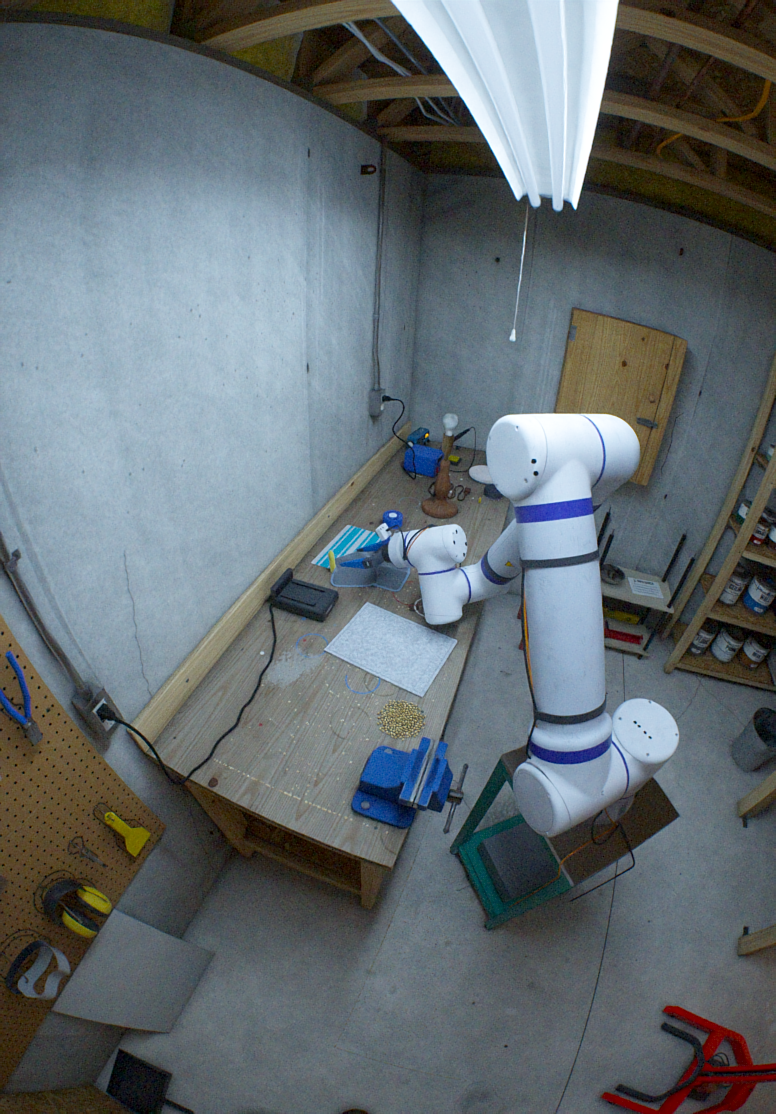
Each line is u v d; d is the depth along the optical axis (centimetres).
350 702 103.6
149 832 90.3
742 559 202.0
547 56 17.2
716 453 179.4
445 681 109.7
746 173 96.6
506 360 196.7
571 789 66.9
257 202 74.3
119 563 73.7
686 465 189.9
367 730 97.6
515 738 193.5
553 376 192.8
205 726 94.9
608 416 68.2
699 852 138.1
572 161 51.8
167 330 67.9
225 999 97.0
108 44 22.5
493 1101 67.1
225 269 75.2
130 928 81.0
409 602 132.4
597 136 117.5
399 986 107.5
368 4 29.9
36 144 26.8
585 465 63.4
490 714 204.4
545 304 174.0
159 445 76.1
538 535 65.2
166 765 85.7
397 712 101.2
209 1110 57.3
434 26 17.2
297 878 139.5
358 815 81.1
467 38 16.7
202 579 100.5
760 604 183.2
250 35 37.0
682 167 81.4
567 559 63.4
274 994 101.6
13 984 39.6
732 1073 38.0
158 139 44.3
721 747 180.6
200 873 122.7
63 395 52.4
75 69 22.1
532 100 31.5
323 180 91.6
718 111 44.2
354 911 130.6
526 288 172.6
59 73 20.6
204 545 98.2
